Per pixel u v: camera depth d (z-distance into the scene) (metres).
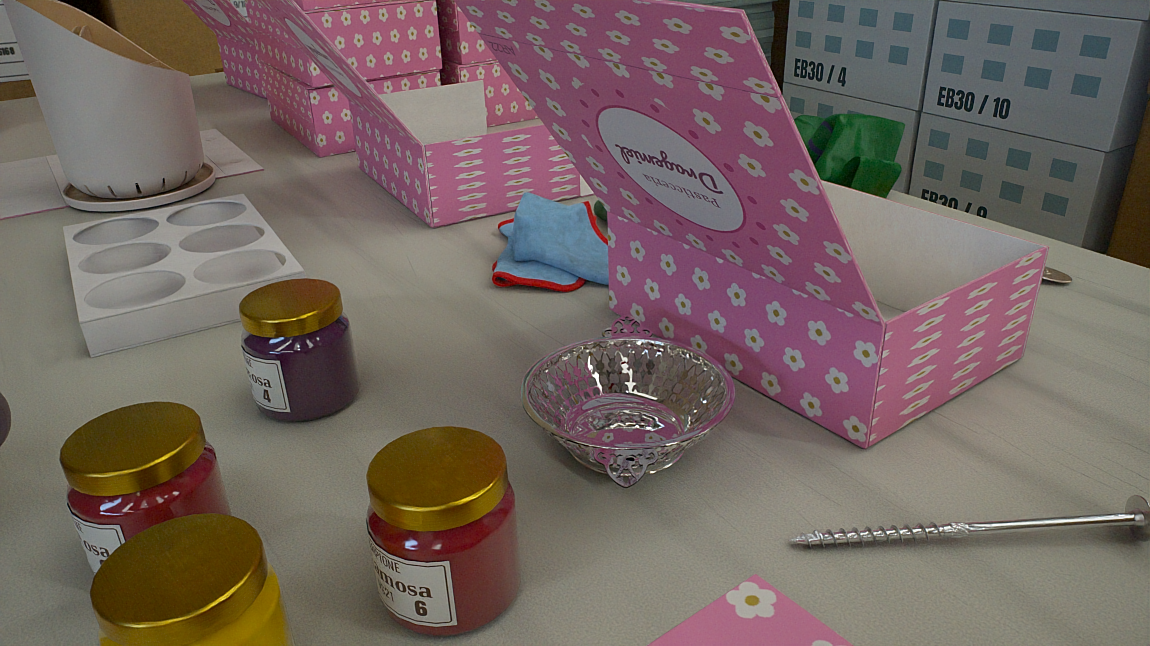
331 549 0.410
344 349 0.505
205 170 0.944
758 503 0.430
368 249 0.743
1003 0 1.661
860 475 0.448
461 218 0.791
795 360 0.485
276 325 0.477
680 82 0.367
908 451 0.465
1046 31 1.608
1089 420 0.485
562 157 0.818
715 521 0.419
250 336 0.490
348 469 0.465
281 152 1.022
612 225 0.588
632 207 0.544
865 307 0.424
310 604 0.379
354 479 0.457
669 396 0.501
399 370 0.558
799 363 0.484
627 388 0.530
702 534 0.411
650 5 0.333
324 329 0.493
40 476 0.468
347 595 0.383
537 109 0.517
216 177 0.934
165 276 0.699
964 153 1.821
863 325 0.439
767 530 0.412
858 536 0.397
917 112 1.894
